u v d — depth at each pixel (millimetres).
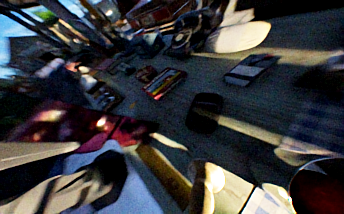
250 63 204
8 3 3306
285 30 255
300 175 96
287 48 225
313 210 78
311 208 79
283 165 85
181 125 224
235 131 175
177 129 222
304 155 85
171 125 234
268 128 159
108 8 451
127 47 635
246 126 173
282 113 163
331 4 1055
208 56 322
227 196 136
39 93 5547
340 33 197
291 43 228
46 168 1451
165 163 192
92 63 891
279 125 156
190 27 318
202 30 324
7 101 3620
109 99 396
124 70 454
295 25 252
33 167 1604
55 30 804
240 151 157
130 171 298
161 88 281
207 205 81
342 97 133
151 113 282
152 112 282
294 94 171
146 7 1716
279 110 167
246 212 122
